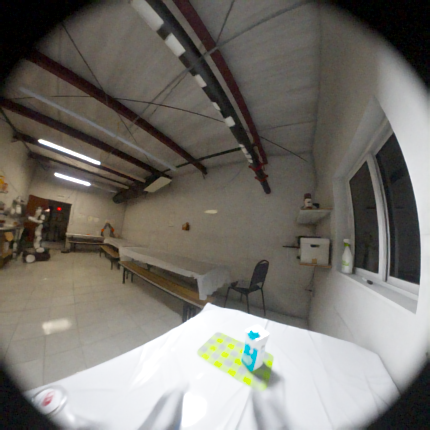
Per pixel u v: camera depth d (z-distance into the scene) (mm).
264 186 1866
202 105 1373
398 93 148
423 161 144
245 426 134
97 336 875
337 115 674
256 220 2232
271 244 2019
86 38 472
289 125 1425
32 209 2776
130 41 603
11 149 1407
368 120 352
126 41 596
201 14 456
